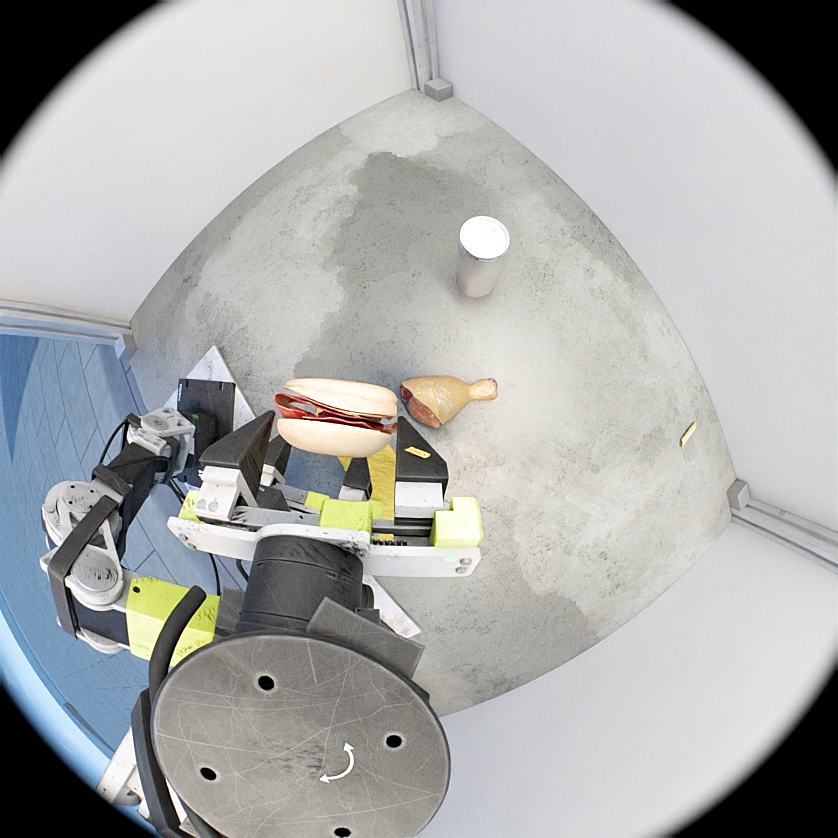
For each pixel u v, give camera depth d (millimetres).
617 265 392
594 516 420
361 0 145
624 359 401
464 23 190
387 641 57
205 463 152
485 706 443
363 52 266
